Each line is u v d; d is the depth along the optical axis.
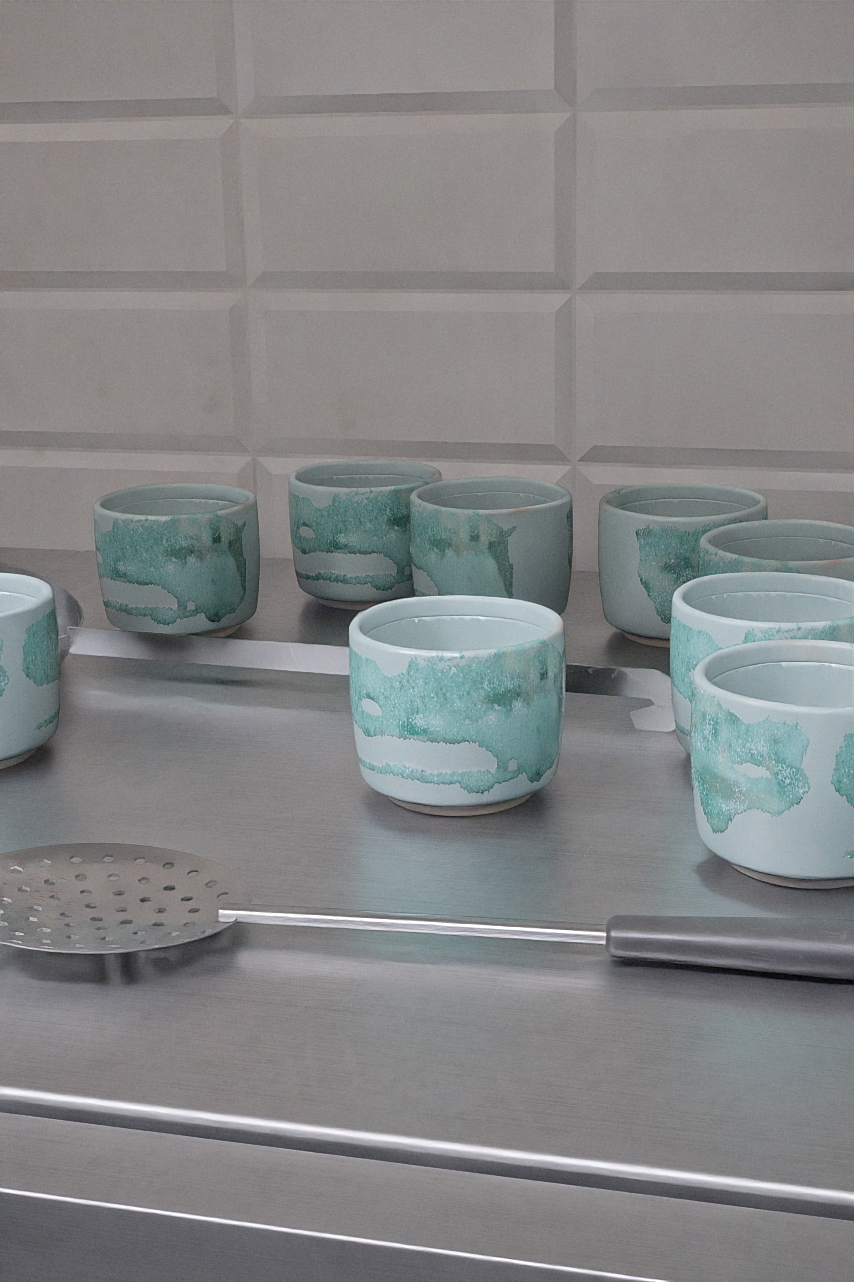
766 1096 0.504
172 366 1.116
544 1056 0.528
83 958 0.595
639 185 1.014
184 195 1.083
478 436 1.079
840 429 1.025
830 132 0.981
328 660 0.838
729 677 0.673
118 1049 0.537
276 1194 0.471
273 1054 0.533
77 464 1.151
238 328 1.098
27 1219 0.476
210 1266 0.466
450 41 1.018
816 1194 0.461
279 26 1.040
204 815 0.713
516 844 0.679
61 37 1.074
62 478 1.156
